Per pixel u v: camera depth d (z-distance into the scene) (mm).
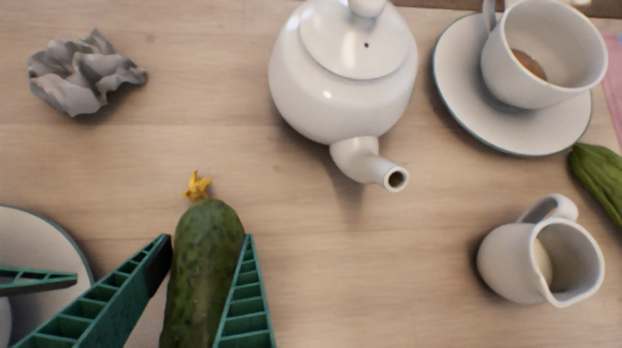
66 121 250
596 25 354
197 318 168
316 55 189
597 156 265
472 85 297
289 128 271
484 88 298
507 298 224
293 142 267
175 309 172
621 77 333
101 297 150
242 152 259
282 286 231
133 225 232
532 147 273
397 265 245
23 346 117
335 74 191
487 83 274
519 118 291
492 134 274
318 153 267
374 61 189
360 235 249
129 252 226
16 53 263
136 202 237
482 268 232
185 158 252
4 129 242
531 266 194
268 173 256
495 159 285
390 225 255
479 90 299
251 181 253
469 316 240
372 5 172
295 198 252
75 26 277
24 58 262
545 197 233
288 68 201
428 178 272
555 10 269
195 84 273
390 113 213
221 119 266
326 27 190
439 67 288
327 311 229
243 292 149
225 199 246
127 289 149
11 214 207
